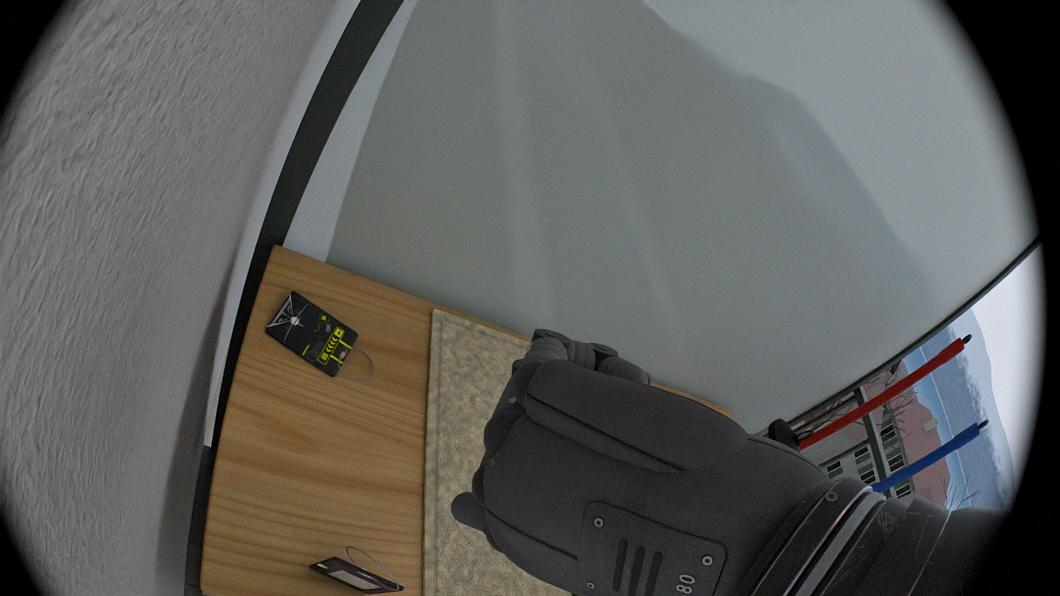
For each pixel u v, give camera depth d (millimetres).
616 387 127
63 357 69
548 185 463
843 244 528
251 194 419
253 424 372
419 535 407
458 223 498
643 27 330
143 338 148
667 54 349
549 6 318
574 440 129
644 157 436
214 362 705
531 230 510
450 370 525
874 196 459
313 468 385
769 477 98
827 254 544
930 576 52
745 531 95
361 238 507
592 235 518
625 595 117
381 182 450
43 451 61
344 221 486
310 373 431
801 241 525
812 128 395
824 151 416
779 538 87
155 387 197
